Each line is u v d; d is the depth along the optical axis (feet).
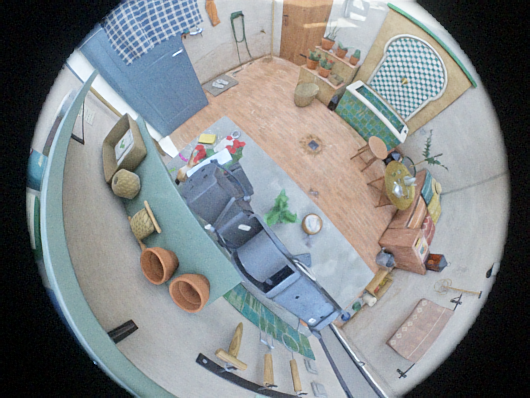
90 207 0.540
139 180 0.990
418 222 3.713
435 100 2.080
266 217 1.579
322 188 5.328
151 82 3.032
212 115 5.957
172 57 2.790
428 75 1.622
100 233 0.549
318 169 5.471
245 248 0.541
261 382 0.494
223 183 0.568
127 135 1.090
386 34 1.687
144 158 1.084
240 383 0.403
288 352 1.141
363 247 4.889
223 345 0.747
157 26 0.494
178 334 0.558
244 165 2.418
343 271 2.086
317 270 2.099
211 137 2.475
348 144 5.730
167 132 5.526
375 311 3.532
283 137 5.720
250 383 0.438
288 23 4.147
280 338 1.341
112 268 0.498
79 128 0.500
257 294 2.017
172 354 0.367
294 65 6.863
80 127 0.517
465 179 2.206
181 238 0.957
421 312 1.543
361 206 5.206
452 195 3.190
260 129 5.787
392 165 4.171
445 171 3.363
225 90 6.306
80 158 0.520
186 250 0.940
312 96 5.311
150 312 0.533
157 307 0.620
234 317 1.228
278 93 6.245
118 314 0.303
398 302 2.951
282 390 0.443
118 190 0.775
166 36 0.725
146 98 3.387
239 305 1.476
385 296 3.761
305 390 0.479
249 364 0.674
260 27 4.634
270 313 1.849
